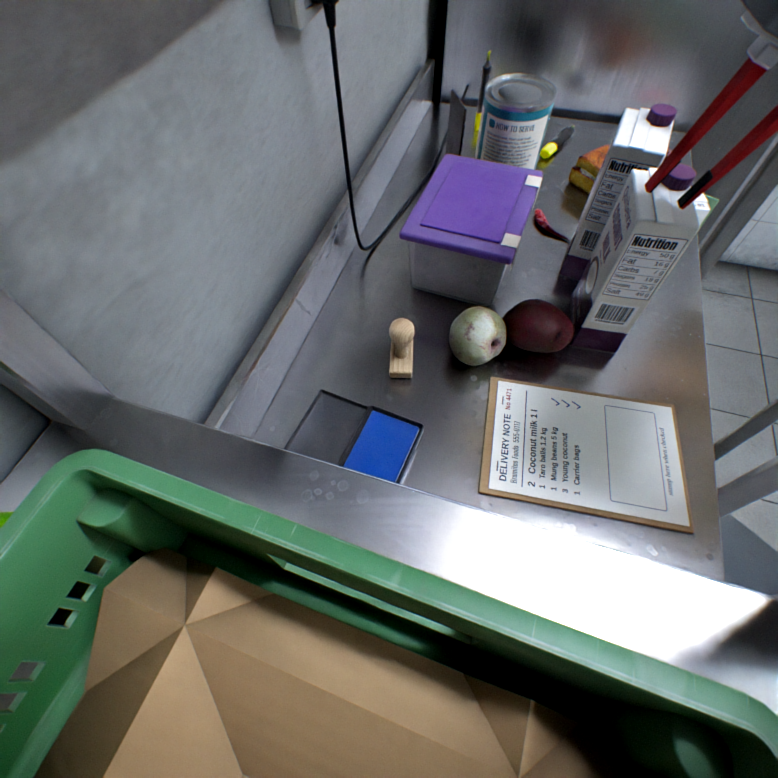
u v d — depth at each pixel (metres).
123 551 0.205
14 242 0.248
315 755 0.164
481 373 0.571
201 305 0.422
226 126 0.393
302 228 0.584
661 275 0.469
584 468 0.490
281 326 0.531
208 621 0.179
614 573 0.223
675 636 0.207
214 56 0.358
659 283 0.477
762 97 0.800
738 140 0.864
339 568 0.143
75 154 0.269
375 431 0.515
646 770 0.166
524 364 0.576
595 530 0.458
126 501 0.177
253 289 0.504
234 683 0.171
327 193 0.632
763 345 1.625
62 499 0.165
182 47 0.326
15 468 0.266
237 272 0.465
